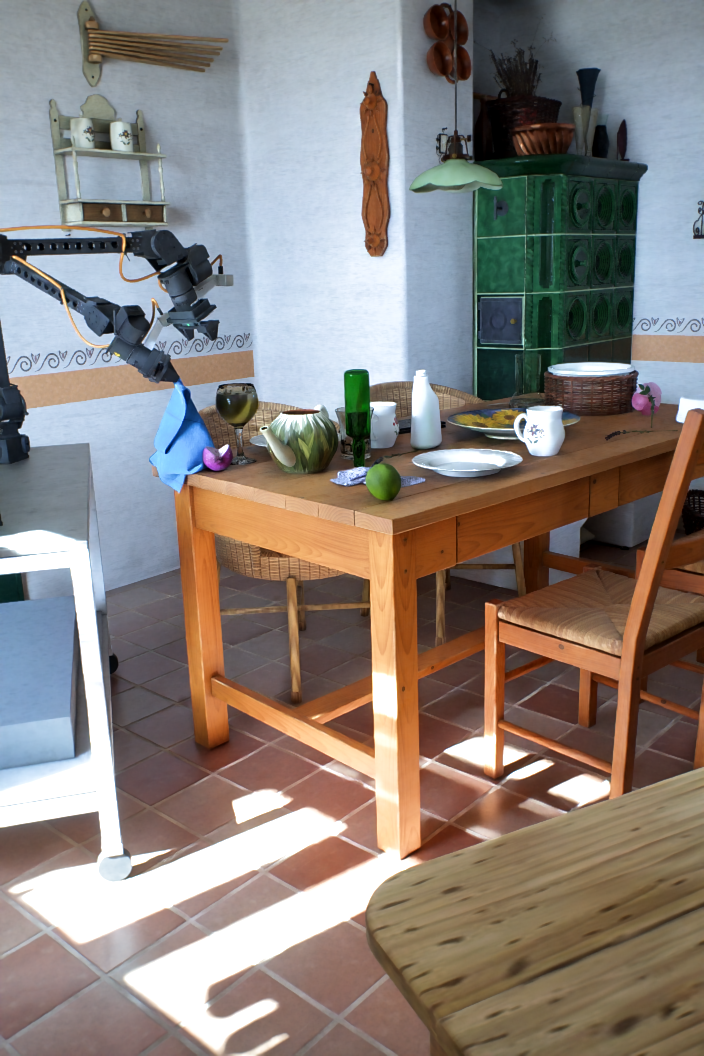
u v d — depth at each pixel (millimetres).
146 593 3751
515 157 3680
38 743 2007
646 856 741
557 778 2307
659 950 640
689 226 4067
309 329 3982
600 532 4204
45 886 1963
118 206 3452
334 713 2290
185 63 3620
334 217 3759
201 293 2149
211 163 3871
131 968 1722
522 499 2107
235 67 3889
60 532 1840
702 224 4023
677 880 711
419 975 624
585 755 2096
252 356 4196
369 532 1861
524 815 2157
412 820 2010
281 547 2102
